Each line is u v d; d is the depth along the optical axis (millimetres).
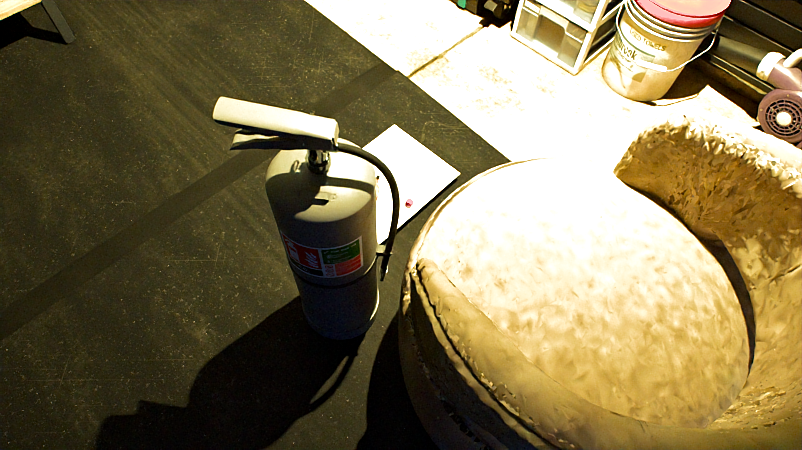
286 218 901
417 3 2174
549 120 1839
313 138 813
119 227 1551
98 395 1290
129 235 1537
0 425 1242
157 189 1629
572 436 631
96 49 1967
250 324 1403
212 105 1826
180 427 1257
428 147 1751
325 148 836
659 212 1148
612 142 1793
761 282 985
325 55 1979
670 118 1060
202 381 1318
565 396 667
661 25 1628
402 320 1074
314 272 1055
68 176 1646
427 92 1895
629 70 1819
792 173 899
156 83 1877
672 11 1569
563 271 1018
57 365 1326
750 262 1012
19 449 1215
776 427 623
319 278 1075
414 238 1561
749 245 1012
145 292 1442
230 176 1663
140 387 1304
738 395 900
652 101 1907
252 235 1550
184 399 1292
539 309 983
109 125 1764
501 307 995
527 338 960
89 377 1313
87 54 1951
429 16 2130
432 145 1756
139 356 1346
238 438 1248
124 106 1813
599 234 1069
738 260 1039
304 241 949
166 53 1964
